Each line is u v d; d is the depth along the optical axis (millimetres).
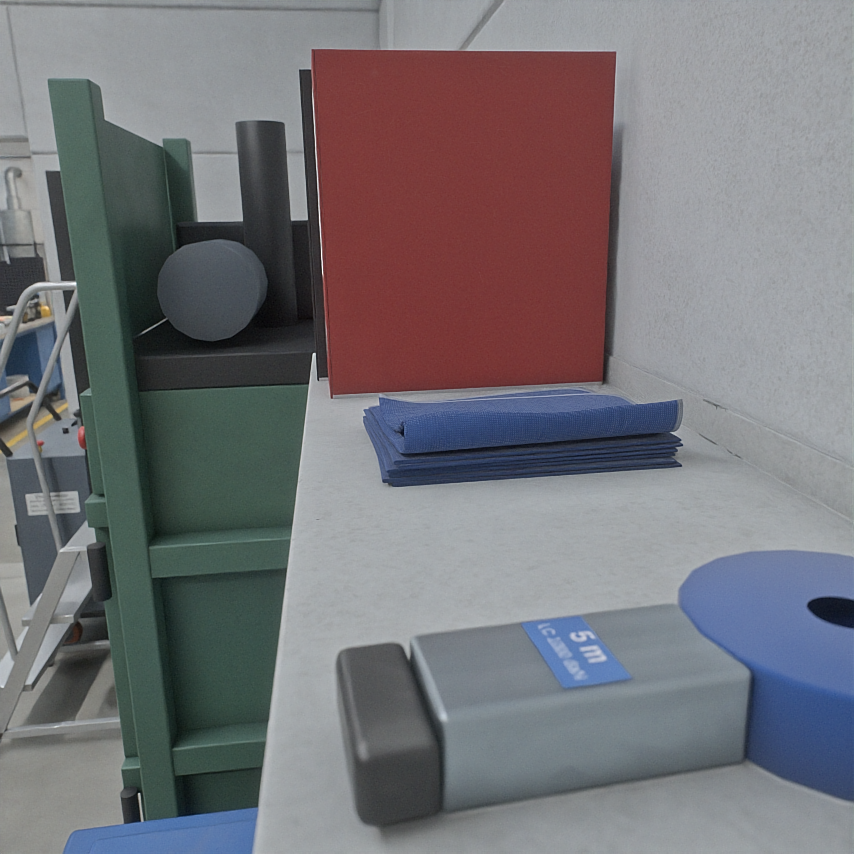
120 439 1279
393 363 779
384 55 707
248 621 1456
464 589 369
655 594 361
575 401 618
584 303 793
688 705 237
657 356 707
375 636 329
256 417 1361
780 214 506
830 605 326
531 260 774
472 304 776
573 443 541
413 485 516
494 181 749
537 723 227
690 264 634
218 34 3632
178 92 3673
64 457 3174
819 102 462
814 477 475
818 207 467
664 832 222
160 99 3671
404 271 758
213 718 1498
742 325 558
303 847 219
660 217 686
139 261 1617
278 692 292
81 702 3057
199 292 1339
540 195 759
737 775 244
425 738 218
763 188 524
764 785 240
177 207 1958
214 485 1383
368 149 725
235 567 1365
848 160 439
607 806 232
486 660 247
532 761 230
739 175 553
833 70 448
